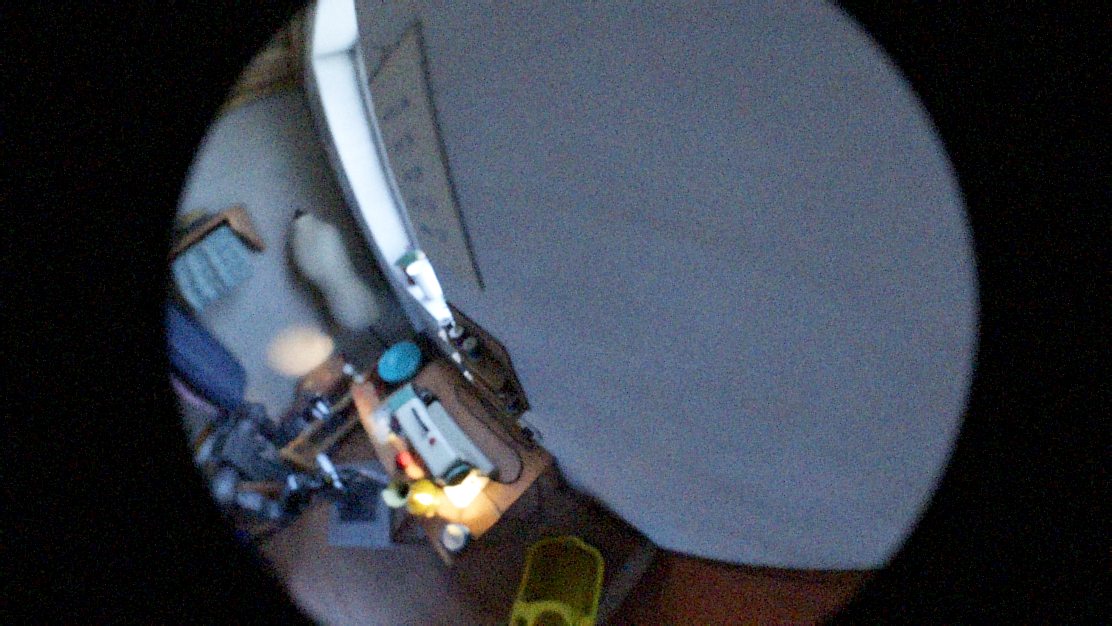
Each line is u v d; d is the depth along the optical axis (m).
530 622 0.525
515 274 0.238
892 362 0.064
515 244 0.208
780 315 0.098
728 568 0.402
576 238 0.159
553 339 0.265
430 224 0.307
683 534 0.473
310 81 0.489
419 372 1.124
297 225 0.799
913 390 0.058
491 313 0.347
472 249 0.270
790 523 0.172
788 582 0.214
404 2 0.103
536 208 0.166
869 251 0.058
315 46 0.304
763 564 0.296
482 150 0.164
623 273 0.151
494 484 0.745
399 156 0.259
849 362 0.081
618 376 0.223
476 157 0.173
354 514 0.750
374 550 0.907
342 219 1.183
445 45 0.117
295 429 0.588
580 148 0.118
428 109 0.167
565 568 0.946
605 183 0.122
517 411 0.536
